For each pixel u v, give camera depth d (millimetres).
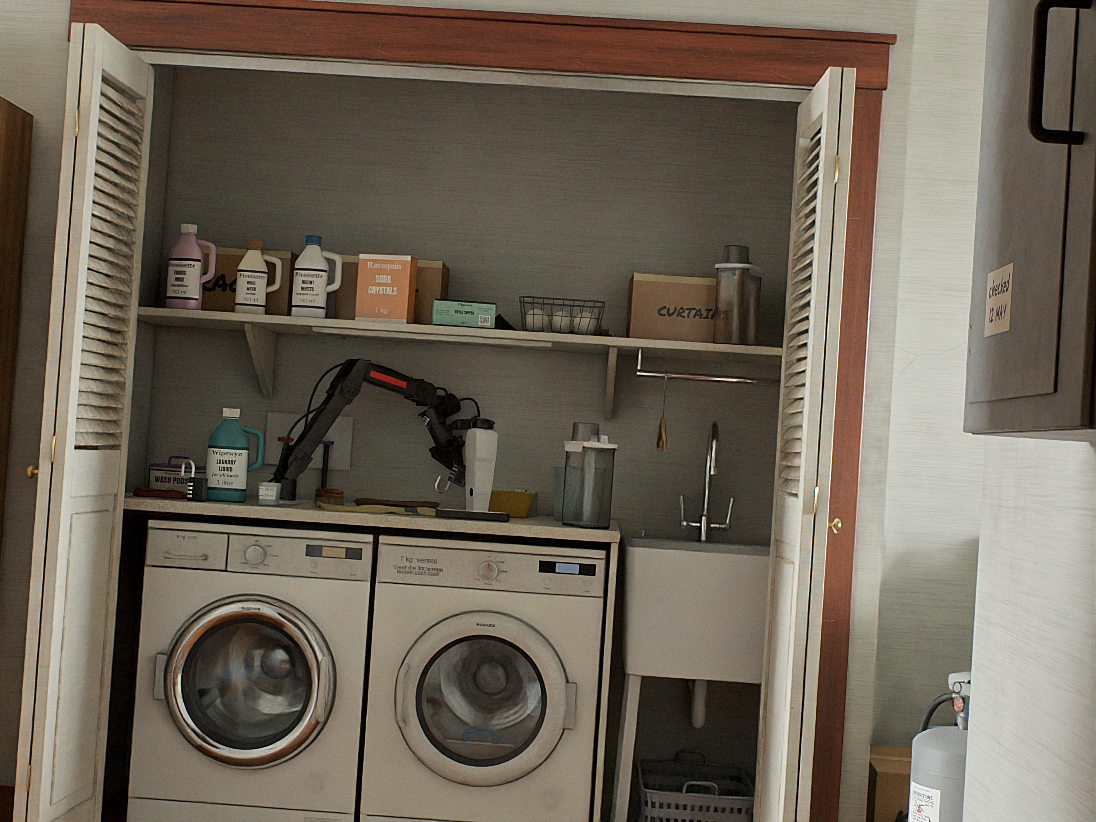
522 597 4355
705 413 4951
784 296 4953
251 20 4196
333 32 4188
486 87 4998
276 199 5009
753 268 4562
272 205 5009
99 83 3861
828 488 3739
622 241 4972
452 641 4318
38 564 3792
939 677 4710
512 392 4971
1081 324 945
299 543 4373
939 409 4731
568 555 4354
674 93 4193
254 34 4194
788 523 3924
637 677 4430
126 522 4826
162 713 4377
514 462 4965
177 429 5000
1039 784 1295
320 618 4370
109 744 4801
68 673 3919
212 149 5019
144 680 4381
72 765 3989
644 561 4405
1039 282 1033
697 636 4406
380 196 4999
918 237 4745
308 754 4362
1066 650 1247
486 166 4991
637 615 4411
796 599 3735
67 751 3947
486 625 4309
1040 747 1299
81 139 3815
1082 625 1211
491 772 4299
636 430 4956
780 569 4014
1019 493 1413
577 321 4598
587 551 4351
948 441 4727
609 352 4605
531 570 4352
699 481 4946
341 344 4991
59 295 3807
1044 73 969
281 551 4374
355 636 4366
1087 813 1171
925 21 4761
